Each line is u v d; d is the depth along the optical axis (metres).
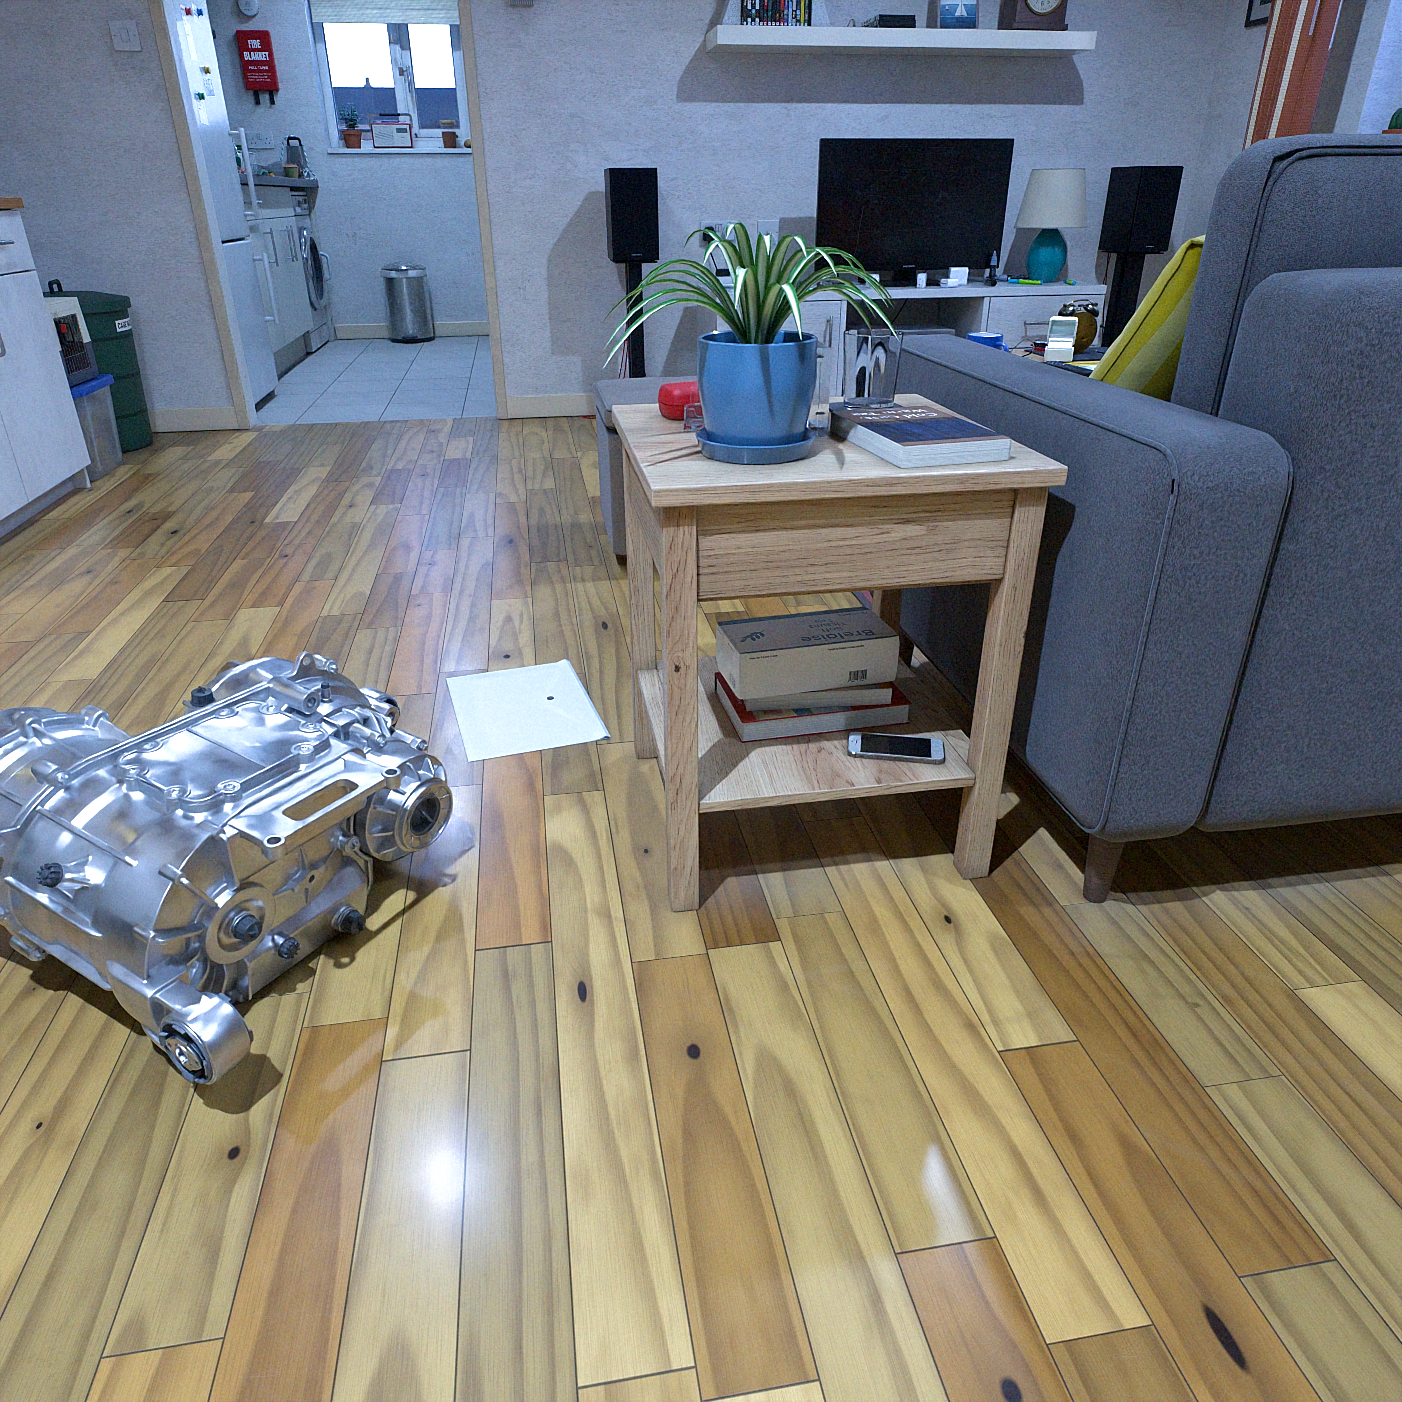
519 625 2.103
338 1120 0.977
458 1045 1.062
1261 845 1.377
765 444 1.069
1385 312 0.910
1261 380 1.004
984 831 1.281
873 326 3.875
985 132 3.885
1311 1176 0.914
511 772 1.566
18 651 2.000
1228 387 1.053
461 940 1.212
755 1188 0.907
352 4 5.687
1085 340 2.629
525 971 1.163
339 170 5.978
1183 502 0.963
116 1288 0.828
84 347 3.209
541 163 3.681
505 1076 1.024
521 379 4.011
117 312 3.419
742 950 1.193
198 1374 0.767
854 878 1.317
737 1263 0.843
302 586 2.324
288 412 4.220
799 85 3.706
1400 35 3.178
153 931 0.952
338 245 6.154
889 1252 0.851
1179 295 1.217
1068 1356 0.774
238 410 3.874
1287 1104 0.986
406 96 6.017
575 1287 0.826
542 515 2.829
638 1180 0.915
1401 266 1.070
